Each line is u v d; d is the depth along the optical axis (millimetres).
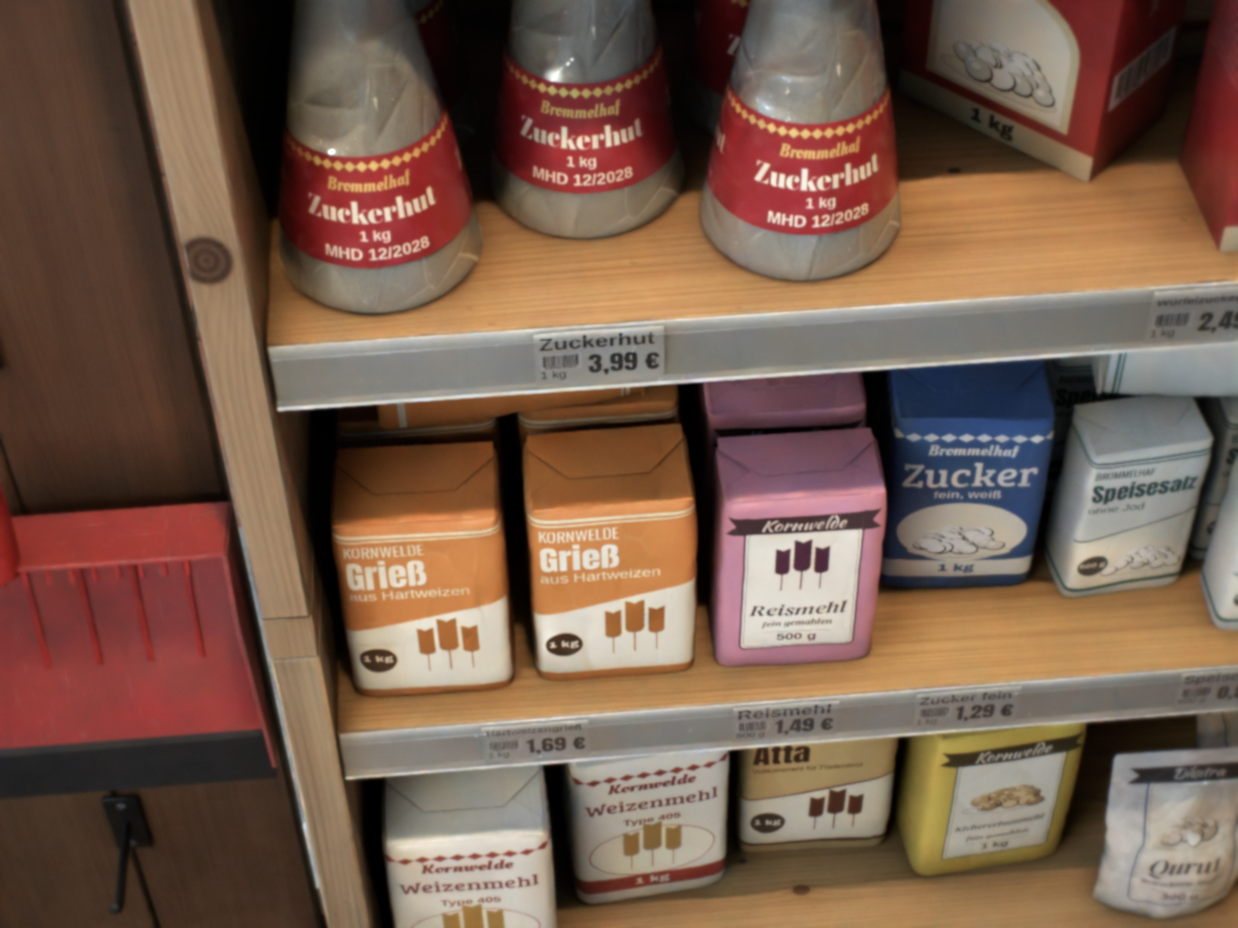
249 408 1046
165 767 1285
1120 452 1232
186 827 1445
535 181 1063
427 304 1047
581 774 1425
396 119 981
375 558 1183
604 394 1219
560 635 1246
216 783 1411
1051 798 1500
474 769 1420
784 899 1544
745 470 1200
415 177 1001
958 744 1438
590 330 1035
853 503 1188
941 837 1513
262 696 1244
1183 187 1103
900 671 1286
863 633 1270
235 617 1162
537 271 1063
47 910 1504
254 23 1089
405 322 1038
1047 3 1056
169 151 928
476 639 1238
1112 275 1055
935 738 1442
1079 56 1061
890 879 1554
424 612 1218
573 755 1290
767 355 1060
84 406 1148
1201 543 1333
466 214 1043
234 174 961
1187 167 1103
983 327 1058
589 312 1041
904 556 1308
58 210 1049
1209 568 1308
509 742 1276
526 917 1448
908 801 1537
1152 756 1426
